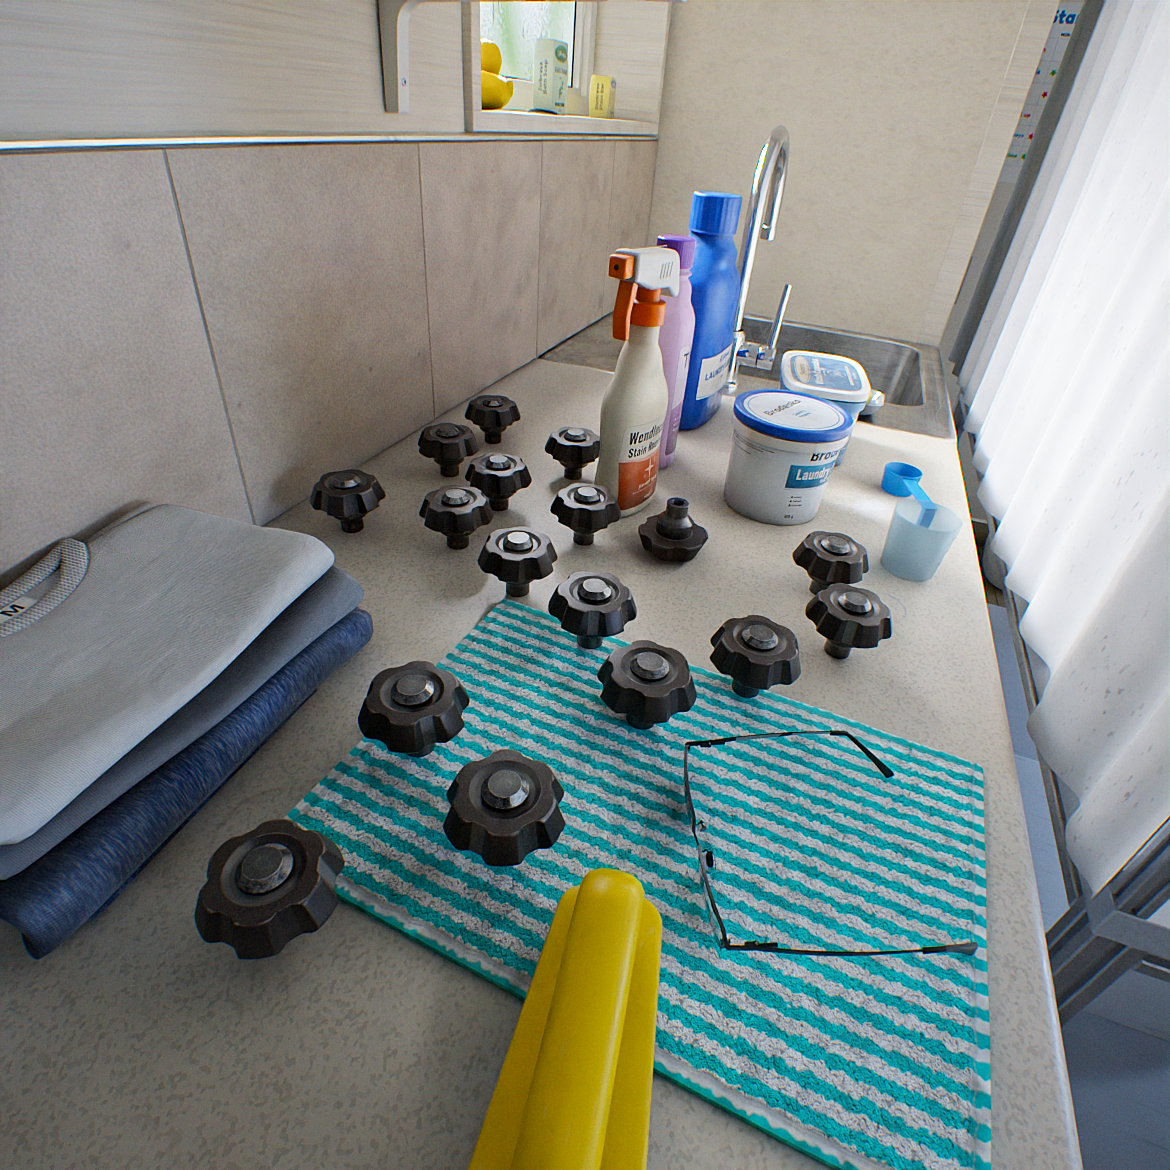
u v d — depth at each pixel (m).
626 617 0.481
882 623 0.490
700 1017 0.301
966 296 2.135
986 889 0.369
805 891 0.356
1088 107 0.996
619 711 0.409
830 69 1.181
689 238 0.669
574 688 0.468
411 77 0.642
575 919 0.252
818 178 1.275
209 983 0.300
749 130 1.274
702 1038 0.294
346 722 0.432
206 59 0.449
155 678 0.337
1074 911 0.506
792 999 0.310
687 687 0.410
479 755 0.413
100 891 0.301
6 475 0.396
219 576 0.408
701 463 0.796
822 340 1.396
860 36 1.142
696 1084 0.279
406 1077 0.277
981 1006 0.313
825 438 0.625
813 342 1.404
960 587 0.619
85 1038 0.278
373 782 0.391
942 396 1.080
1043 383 0.819
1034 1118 0.280
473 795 0.334
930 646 0.543
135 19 0.400
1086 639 0.516
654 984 0.277
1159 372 0.543
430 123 0.688
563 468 0.756
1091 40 1.048
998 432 0.984
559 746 0.424
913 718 0.474
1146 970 0.473
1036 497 0.758
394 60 0.594
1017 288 1.149
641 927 0.295
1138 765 0.423
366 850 0.356
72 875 0.290
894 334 1.371
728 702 0.468
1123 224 0.706
